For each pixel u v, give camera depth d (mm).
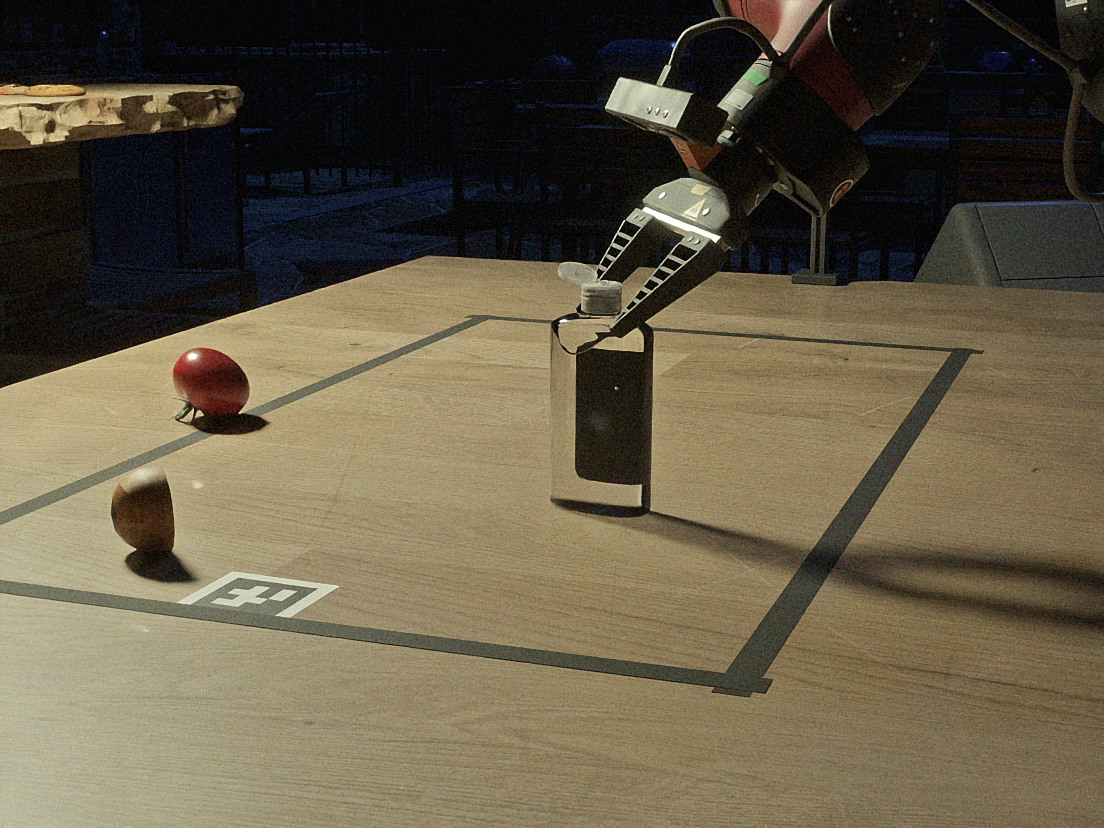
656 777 781
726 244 1123
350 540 1134
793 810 749
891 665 917
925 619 988
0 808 747
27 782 772
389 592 1032
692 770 789
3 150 2623
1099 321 1964
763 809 750
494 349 1785
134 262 7624
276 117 12697
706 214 1140
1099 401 1552
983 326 1929
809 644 948
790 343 1824
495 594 1029
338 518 1183
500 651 935
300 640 952
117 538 1136
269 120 13971
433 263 2404
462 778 780
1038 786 772
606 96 10354
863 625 978
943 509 1209
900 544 1129
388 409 1512
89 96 2373
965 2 10012
